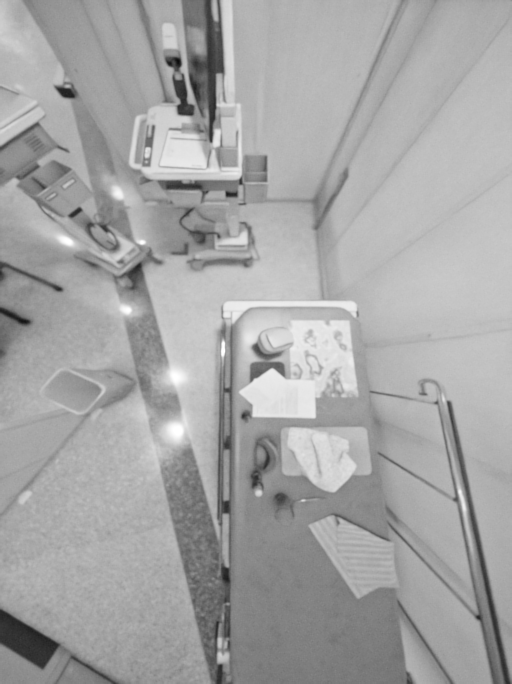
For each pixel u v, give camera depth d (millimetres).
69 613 1240
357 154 1190
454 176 646
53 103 2134
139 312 1652
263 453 766
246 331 866
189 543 1320
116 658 1197
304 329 868
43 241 1785
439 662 597
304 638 651
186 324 1633
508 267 516
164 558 1302
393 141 907
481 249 574
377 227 1016
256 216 1853
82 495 1374
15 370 1547
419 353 776
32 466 1294
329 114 1238
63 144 2018
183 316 1647
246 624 658
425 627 755
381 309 989
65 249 1769
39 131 795
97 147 2013
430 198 729
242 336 861
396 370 894
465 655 619
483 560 493
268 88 1120
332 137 1363
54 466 1410
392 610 668
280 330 690
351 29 924
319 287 1708
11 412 1483
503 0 523
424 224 753
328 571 689
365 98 1112
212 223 1835
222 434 904
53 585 1269
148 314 1648
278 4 859
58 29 922
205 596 1262
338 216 1430
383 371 977
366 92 1098
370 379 1077
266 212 1863
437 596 708
